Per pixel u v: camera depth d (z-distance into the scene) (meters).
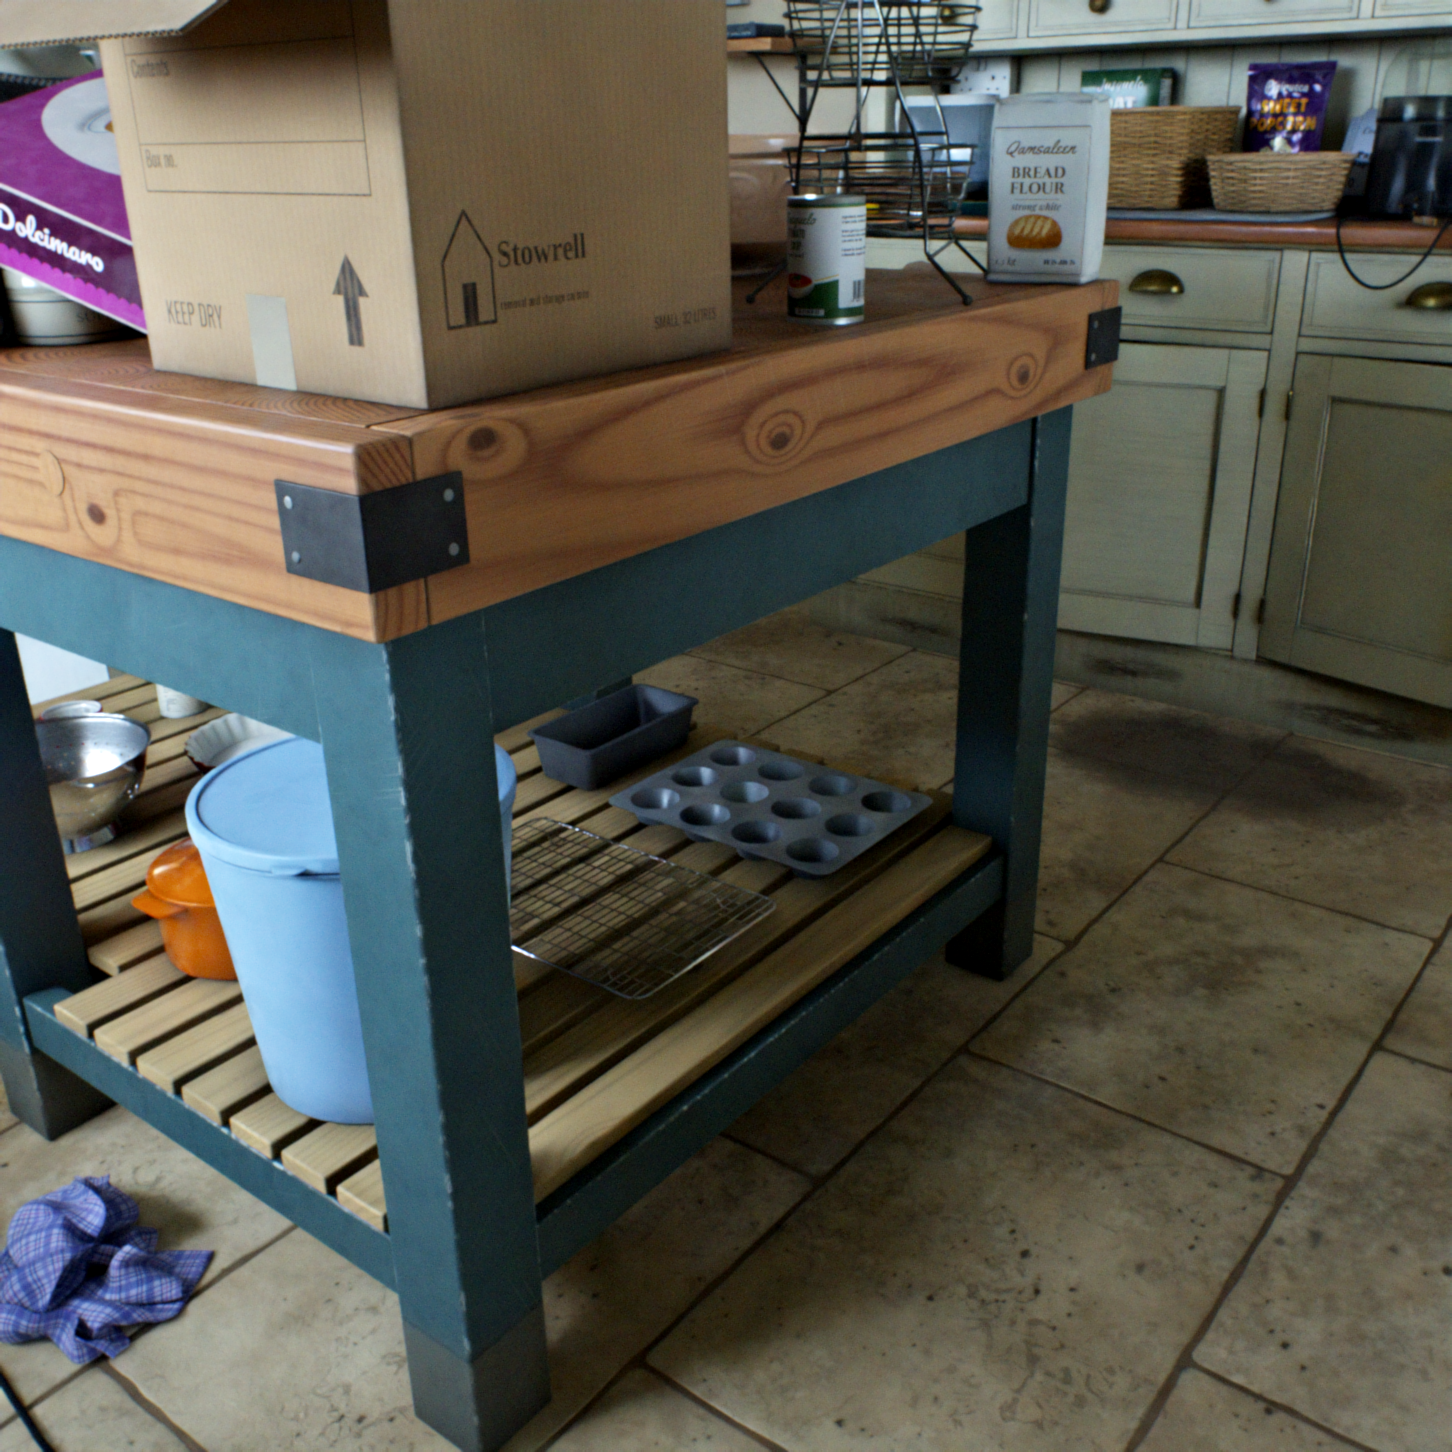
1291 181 2.500
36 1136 1.682
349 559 0.895
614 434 1.042
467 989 1.099
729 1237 1.507
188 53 1.002
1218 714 2.787
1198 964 1.972
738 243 1.710
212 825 1.269
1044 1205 1.542
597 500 1.043
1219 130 2.717
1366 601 2.528
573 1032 1.482
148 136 1.062
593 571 1.116
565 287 1.034
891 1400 1.311
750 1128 1.669
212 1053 1.460
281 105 0.958
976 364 1.437
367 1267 1.284
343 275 0.972
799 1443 1.270
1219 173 2.581
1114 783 2.514
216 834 1.252
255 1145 1.347
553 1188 1.287
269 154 0.981
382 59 0.886
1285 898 2.133
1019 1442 1.266
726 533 1.240
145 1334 1.401
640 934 1.624
